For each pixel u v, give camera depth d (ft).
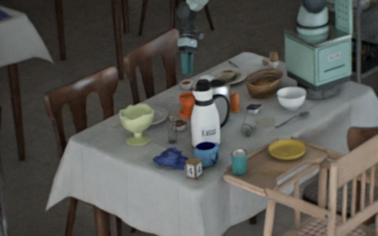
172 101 17.573
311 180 21.030
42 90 25.953
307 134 16.375
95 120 24.220
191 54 17.102
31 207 20.915
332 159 16.924
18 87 22.264
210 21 28.574
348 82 17.713
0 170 16.788
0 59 21.584
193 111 15.841
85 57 27.643
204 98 15.716
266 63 18.571
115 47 25.955
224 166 15.440
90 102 25.118
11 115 24.799
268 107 17.091
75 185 16.722
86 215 20.477
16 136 22.563
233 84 17.987
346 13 16.980
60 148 17.829
